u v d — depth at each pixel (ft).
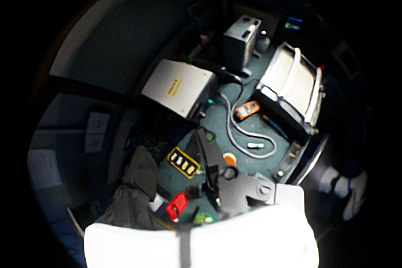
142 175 0.218
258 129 1.126
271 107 1.005
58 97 0.262
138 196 0.178
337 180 0.557
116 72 0.769
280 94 0.726
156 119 1.343
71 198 0.572
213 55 1.219
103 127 0.922
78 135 0.664
